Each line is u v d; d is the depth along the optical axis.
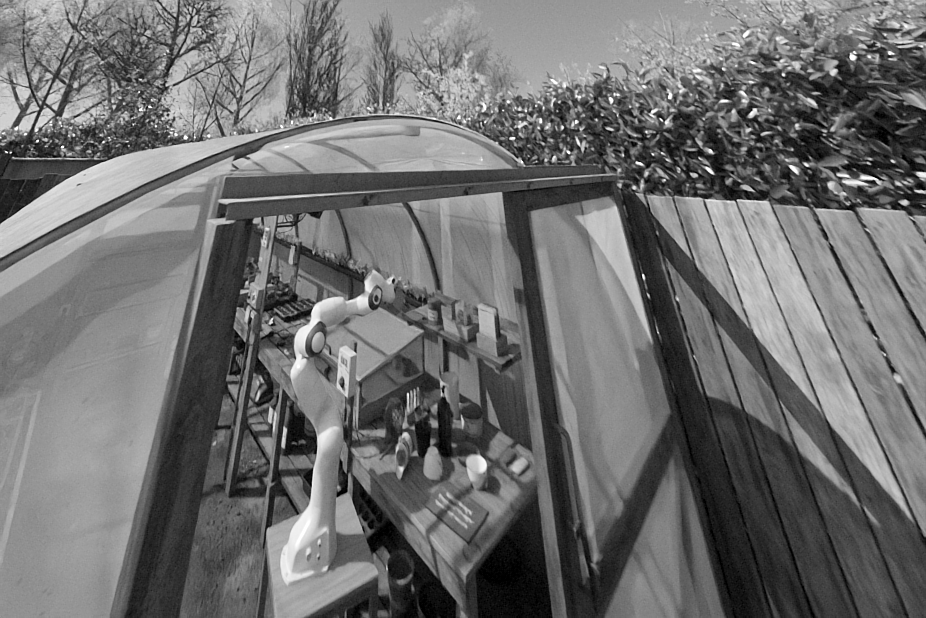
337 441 1.349
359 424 1.683
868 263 1.232
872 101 1.590
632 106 2.394
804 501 1.182
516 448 1.568
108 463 2.342
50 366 3.198
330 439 1.346
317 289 3.427
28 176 4.998
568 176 1.591
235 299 0.593
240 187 0.662
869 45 1.819
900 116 1.975
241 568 1.746
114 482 2.201
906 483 1.064
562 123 2.821
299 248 3.551
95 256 3.875
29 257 0.499
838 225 1.305
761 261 1.431
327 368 1.954
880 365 1.155
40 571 1.722
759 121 2.037
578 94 2.836
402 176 0.939
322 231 3.534
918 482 1.051
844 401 1.185
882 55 1.846
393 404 1.670
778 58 2.048
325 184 0.781
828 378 1.221
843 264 1.271
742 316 1.413
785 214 1.411
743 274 1.446
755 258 1.435
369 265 2.927
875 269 1.218
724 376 1.399
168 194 4.205
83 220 0.548
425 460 1.460
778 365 1.309
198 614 1.568
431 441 1.605
